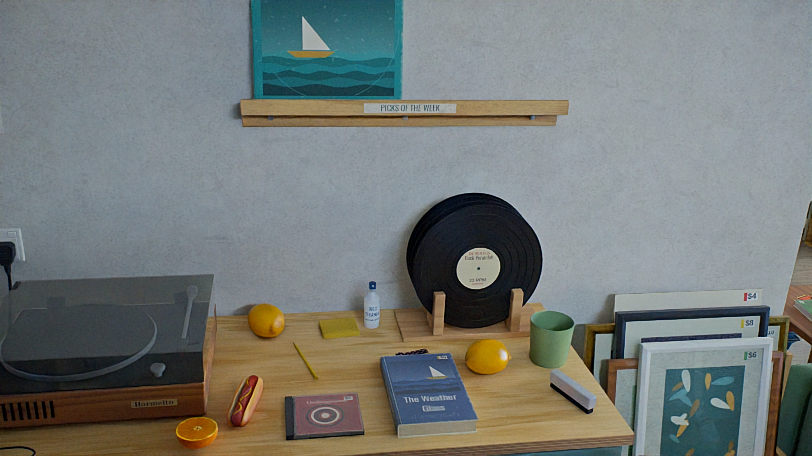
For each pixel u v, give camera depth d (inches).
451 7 65.58
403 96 67.71
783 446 88.50
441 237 66.65
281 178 68.62
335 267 72.62
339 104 64.06
